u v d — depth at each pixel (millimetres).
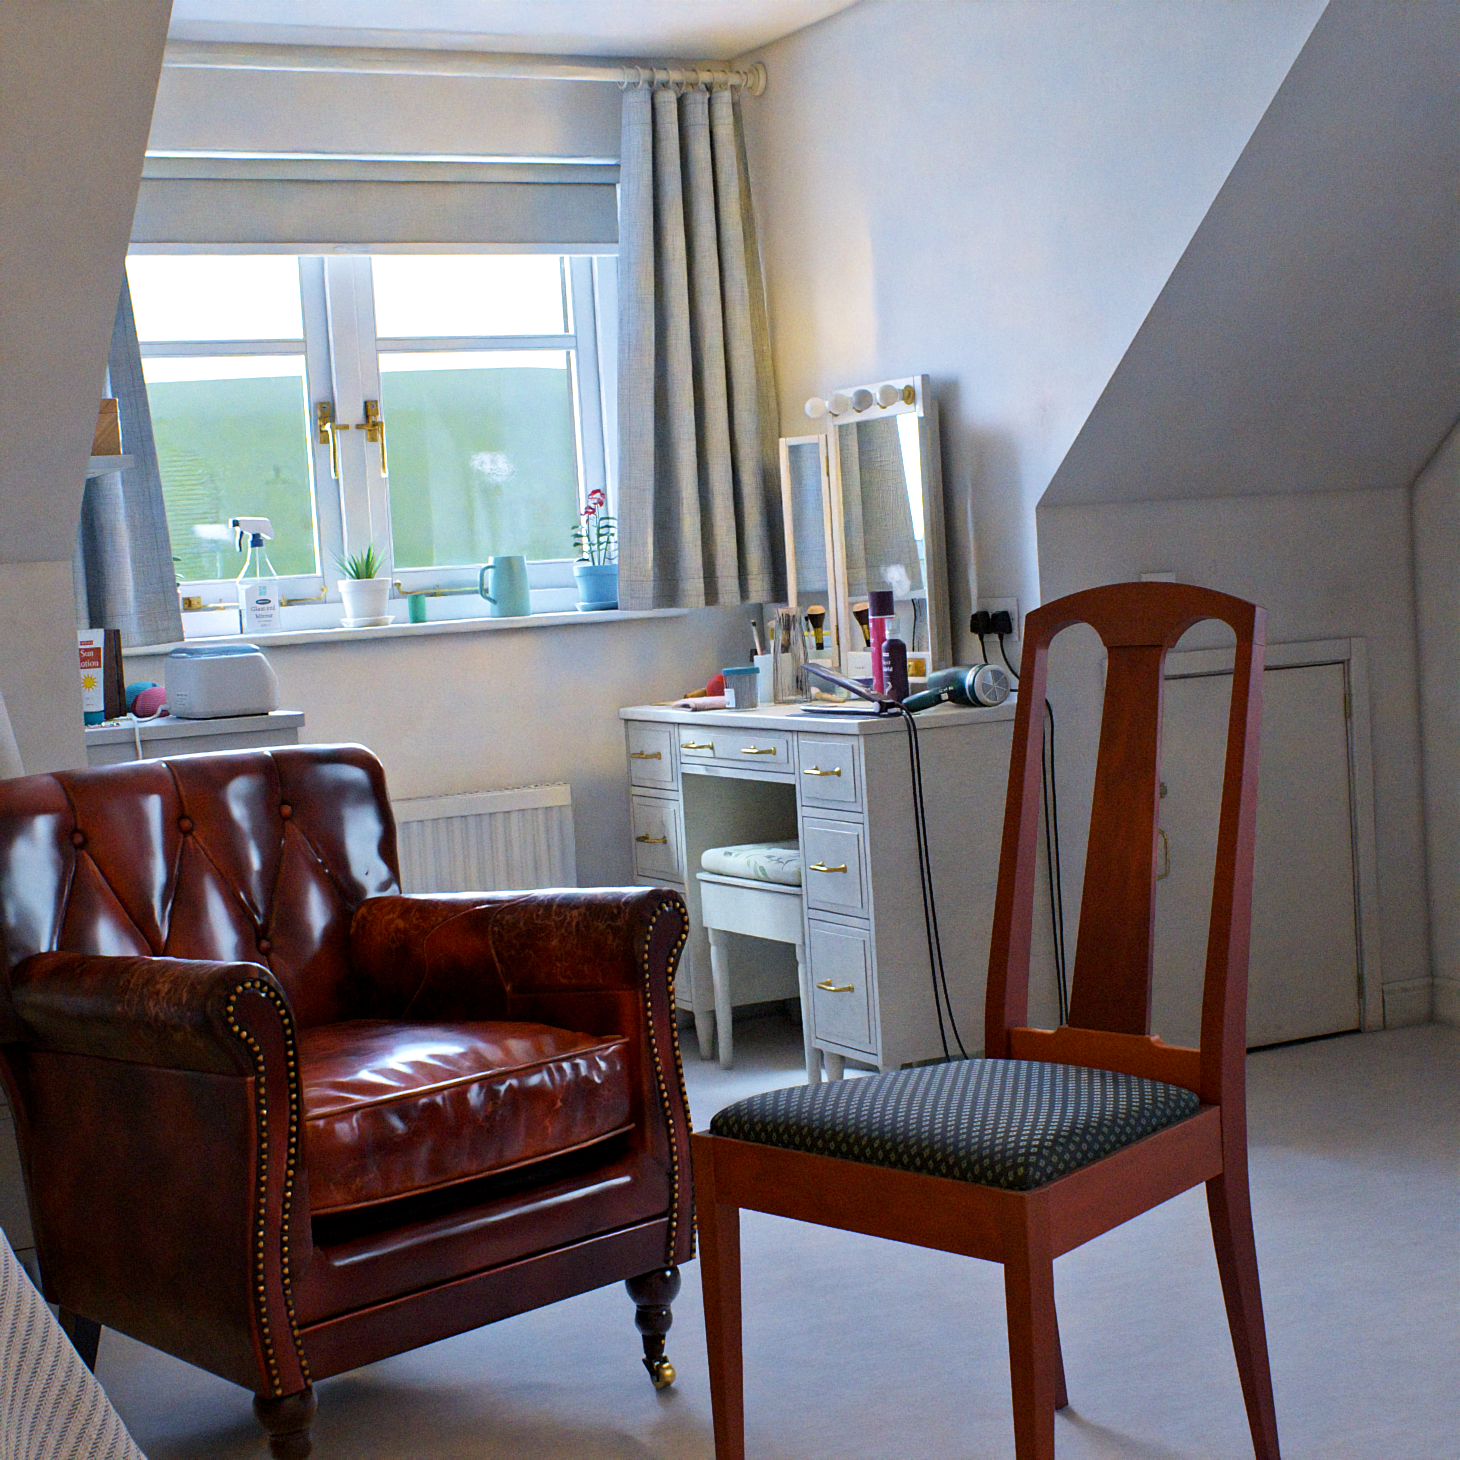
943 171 5059
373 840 3632
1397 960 5334
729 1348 2814
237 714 4400
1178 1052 2841
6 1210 3594
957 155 5009
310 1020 3492
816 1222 2681
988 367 4977
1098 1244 3829
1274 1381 3161
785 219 5652
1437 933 5352
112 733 4270
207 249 5334
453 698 5562
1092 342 4662
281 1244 2832
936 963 4759
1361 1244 3739
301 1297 2852
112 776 3383
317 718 5421
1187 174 4372
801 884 4989
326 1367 2880
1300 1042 5224
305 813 3575
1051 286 4763
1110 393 4661
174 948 3382
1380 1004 5299
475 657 5583
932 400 5112
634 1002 3222
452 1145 3009
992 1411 3117
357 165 5452
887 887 4704
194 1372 3471
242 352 5495
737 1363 2823
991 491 5006
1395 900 5326
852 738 4706
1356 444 5099
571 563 5864
